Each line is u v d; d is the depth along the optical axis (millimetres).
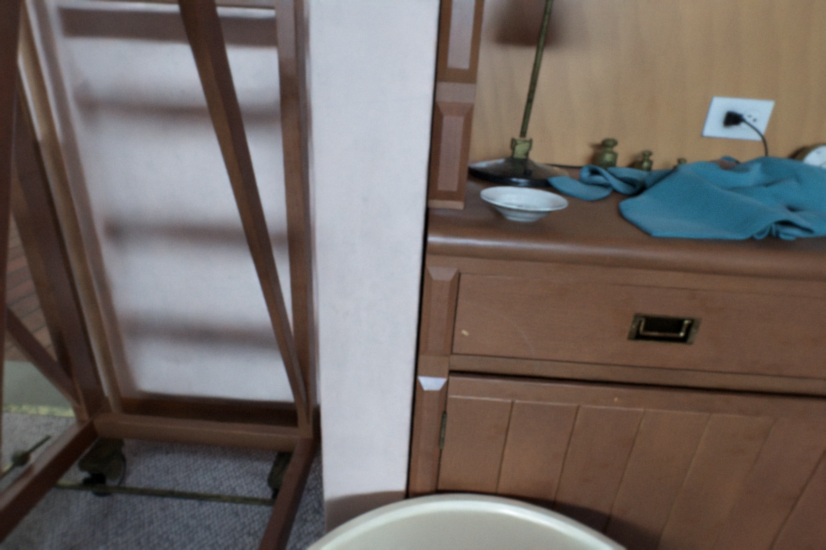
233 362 1149
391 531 619
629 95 858
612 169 780
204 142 932
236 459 1154
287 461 1000
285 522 807
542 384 597
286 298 1070
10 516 809
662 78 844
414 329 569
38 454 1127
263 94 891
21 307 1775
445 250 502
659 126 878
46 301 878
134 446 1172
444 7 478
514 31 823
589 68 843
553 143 899
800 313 541
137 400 1202
